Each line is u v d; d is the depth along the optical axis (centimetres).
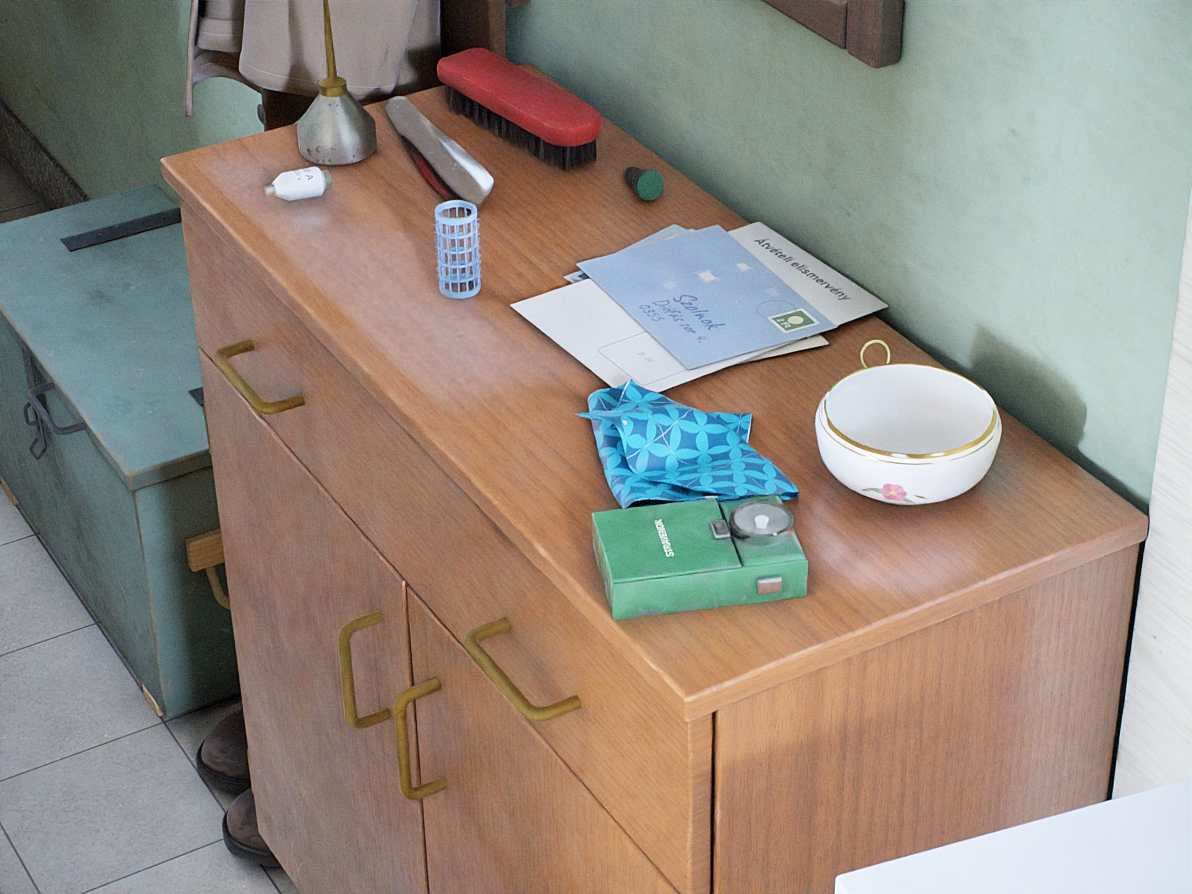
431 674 169.7
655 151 189.1
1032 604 144.7
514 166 184.9
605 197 180.5
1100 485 148.3
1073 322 148.7
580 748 149.6
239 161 186.4
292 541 188.9
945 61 152.3
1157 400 143.7
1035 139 146.6
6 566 282.5
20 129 356.2
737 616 138.1
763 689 135.0
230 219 178.6
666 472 147.9
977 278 156.2
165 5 283.3
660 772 140.0
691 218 177.6
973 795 150.7
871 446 151.2
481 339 163.9
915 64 155.2
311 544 184.9
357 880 200.7
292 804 211.4
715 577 137.5
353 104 185.0
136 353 257.4
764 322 163.9
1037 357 153.0
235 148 188.3
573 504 147.6
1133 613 152.1
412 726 176.7
